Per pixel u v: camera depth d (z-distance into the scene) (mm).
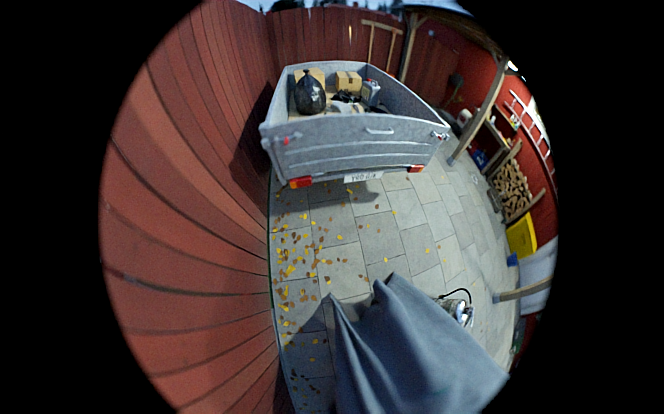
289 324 888
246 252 736
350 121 541
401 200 1293
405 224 1193
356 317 909
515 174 735
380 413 174
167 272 197
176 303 197
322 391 644
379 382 295
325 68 1195
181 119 241
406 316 459
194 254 337
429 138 644
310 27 1057
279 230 1184
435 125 555
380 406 203
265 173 1254
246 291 636
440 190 1355
